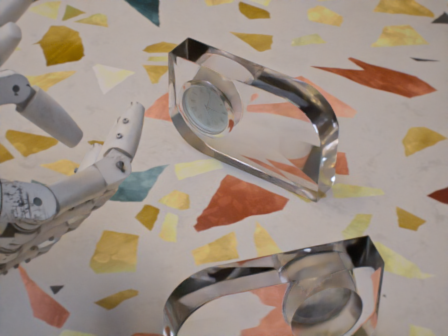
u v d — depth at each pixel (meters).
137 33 0.847
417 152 0.755
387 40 0.844
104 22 0.856
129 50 0.832
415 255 0.688
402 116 0.782
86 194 0.535
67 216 0.551
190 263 0.681
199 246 0.691
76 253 0.685
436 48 0.838
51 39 0.840
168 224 0.704
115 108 0.784
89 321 0.648
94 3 0.874
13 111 0.780
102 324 0.646
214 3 0.876
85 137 0.762
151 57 0.826
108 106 0.785
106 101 0.789
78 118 0.776
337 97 0.796
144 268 0.677
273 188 0.728
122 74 0.811
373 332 0.644
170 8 0.871
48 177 0.733
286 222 0.707
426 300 0.662
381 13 0.869
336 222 0.707
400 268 0.680
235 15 0.865
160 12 0.867
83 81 0.805
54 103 0.514
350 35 0.848
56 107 0.514
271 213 0.712
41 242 0.568
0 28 0.583
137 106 0.569
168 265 0.679
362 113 0.783
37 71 0.812
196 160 0.747
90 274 0.673
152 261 0.681
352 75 0.814
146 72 0.813
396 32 0.852
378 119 0.779
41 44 0.836
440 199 0.723
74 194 0.531
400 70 0.819
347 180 0.735
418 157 0.751
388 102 0.792
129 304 0.657
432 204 0.720
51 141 0.758
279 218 0.709
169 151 0.753
